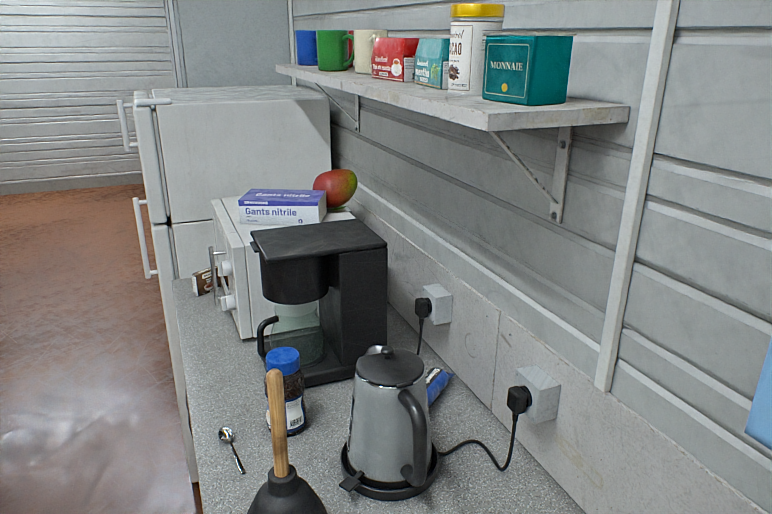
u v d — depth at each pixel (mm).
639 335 802
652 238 750
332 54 1377
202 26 2235
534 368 1003
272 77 2401
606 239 828
